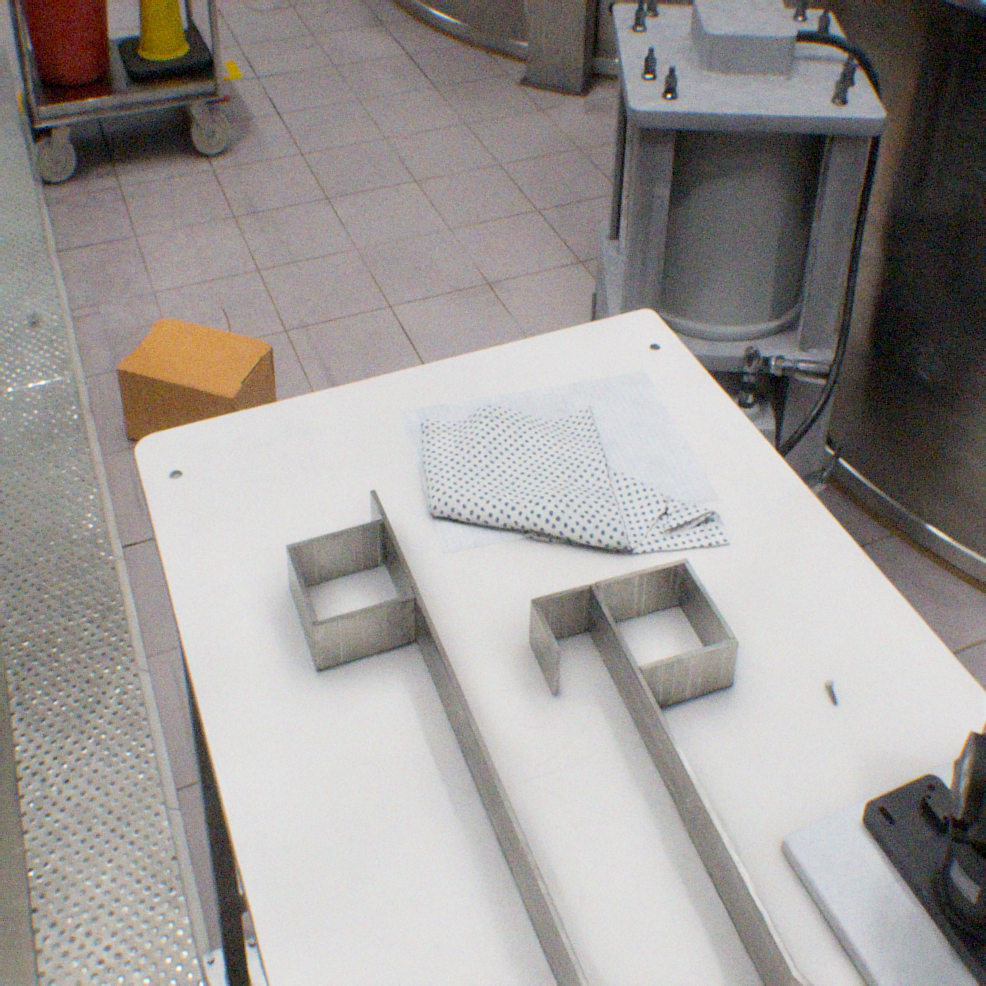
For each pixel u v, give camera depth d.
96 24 3.663
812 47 2.124
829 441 2.223
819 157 2.075
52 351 2.655
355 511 1.184
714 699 1.019
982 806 0.762
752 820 0.930
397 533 1.162
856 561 1.148
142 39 3.814
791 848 0.897
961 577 2.512
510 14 4.470
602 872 0.894
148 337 2.793
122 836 1.751
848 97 1.966
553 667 1.002
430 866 0.894
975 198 2.240
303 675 1.028
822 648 1.064
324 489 1.208
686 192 2.057
